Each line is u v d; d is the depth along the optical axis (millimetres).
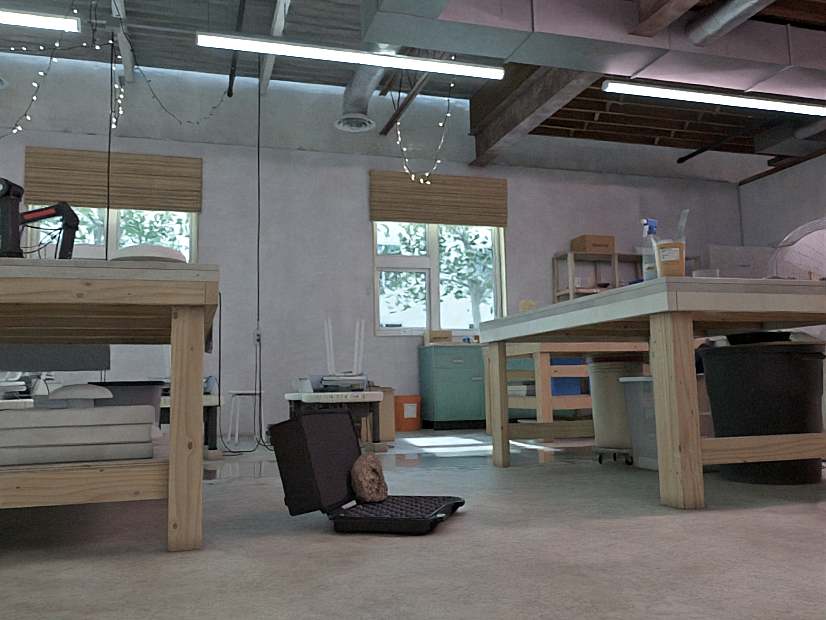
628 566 1735
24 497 1955
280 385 7622
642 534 2102
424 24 5084
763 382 3066
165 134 7644
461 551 1936
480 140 8473
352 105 6612
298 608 1458
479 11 5122
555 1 5299
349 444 2623
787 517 2314
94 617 1429
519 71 7348
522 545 1992
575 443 5486
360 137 8277
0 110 7203
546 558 1835
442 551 1941
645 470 3664
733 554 1832
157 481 2056
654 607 1412
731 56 5723
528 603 1457
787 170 8900
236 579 1697
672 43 5554
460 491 3065
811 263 4139
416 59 5636
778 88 6333
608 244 8575
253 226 7739
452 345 7693
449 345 7681
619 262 9013
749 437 2661
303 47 5378
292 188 7913
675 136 8930
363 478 2463
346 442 2602
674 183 9398
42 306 2339
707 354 3259
